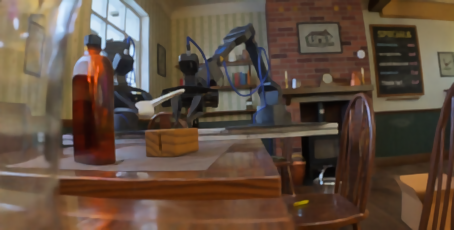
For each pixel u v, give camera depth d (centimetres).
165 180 28.8
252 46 104.4
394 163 391.0
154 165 38.5
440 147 60.7
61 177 29.8
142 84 331.3
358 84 338.7
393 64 397.8
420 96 392.7
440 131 61.3
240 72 400.9
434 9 381.3
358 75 354.5
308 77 360.3
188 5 413.1
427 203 62.1
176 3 402.2
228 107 417.6
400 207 205.1
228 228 14.0
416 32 394.7
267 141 411.0
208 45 423.9
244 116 415.2
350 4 358.8
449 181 55.0
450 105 58.3
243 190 28.1
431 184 62.1
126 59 64.7
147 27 333.8
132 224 14.6
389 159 392.0
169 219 15.6
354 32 357.0
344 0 359.7
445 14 379.2
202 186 28.5
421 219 62.7
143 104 58.6
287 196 124.3
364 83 353.5
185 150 52.7
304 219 91.7
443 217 54.5
